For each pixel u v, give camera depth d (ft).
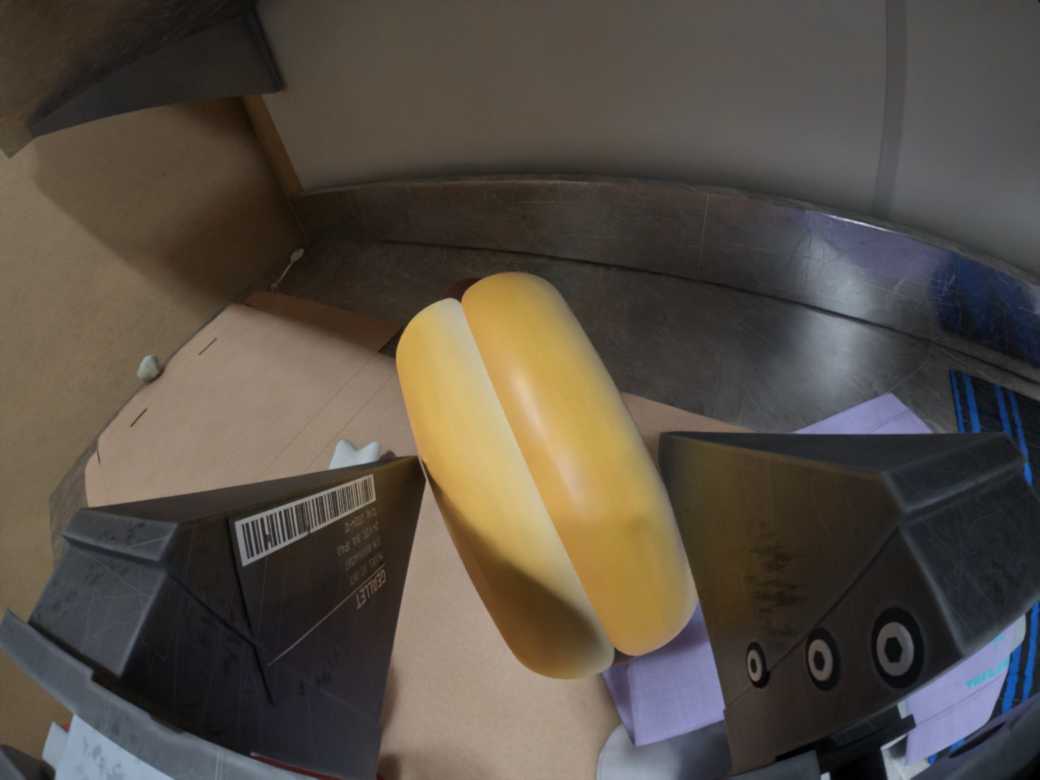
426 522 0.944
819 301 1.097
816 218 0.939
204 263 2.328
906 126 0.670
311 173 2.301
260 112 2.111
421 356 0.410
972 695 0.298
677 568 0.334
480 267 1.708
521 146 1.480
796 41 0.715
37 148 1.122
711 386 1.031
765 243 1.094
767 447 0.191
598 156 1.347
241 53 1.573
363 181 2.110
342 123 1.855
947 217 0.734
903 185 0.784
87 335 1.753
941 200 0.720
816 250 1.001
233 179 2.303
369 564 0.266
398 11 1.234
